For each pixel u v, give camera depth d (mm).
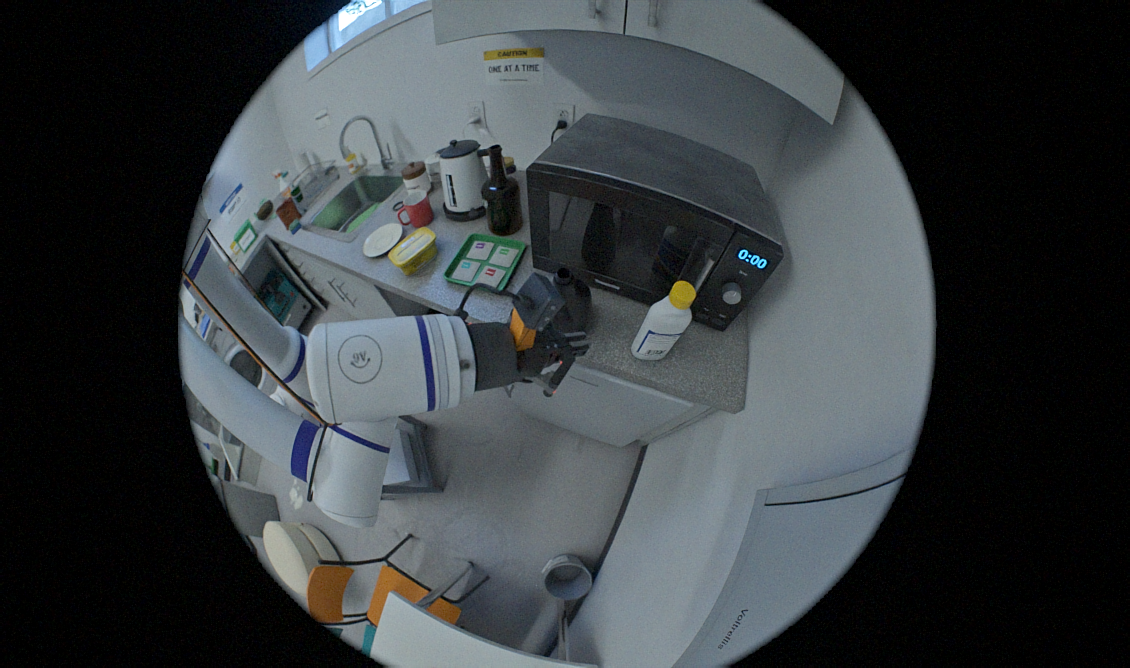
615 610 540
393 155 1056
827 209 321
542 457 1308
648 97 581
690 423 814
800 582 85
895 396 118
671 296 423
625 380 634
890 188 119
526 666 297
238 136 474
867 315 206
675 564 457
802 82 176
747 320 641
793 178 458
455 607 581
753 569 165
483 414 1411
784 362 426
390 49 534
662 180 445
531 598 903
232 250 832
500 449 1322
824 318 321
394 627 316
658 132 582
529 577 972
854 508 83
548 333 366
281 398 470
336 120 875
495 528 1109
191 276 121
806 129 352
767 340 522
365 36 434
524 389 981
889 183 118
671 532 580
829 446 222
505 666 291
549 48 526
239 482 824
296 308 1478
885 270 165
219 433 802
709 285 512
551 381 316
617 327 627
